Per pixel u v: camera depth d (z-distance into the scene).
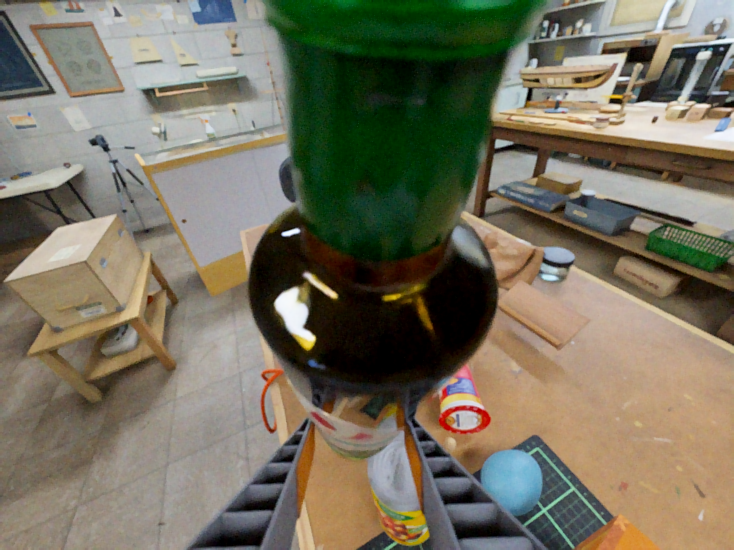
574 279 0.662
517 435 0.410
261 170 1.869
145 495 1.057
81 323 1.283
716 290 1.564
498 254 0.717
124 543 0.950
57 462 1.188
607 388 0.451
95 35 2.303
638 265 1.619
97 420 1.324
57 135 2.507
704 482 0.347
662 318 0.548
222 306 1.903
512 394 0.459
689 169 1.244
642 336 0.520
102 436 1.259
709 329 1.372
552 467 0.373
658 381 0.451
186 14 2.463
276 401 0.493
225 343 1.630
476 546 0.078
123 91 2.539
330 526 0.350
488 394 0.463
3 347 1.803
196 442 1.194
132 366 1.565
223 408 1.306
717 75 2.362
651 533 0.317
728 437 0.381
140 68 2.511
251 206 1.922
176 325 1.799
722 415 0.403
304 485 0.126
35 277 1.130
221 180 1.743
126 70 2.483
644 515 0.329
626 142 1.386
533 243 2.116
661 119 1.564
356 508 0.362
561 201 2.009
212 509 1.000
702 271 1.389
